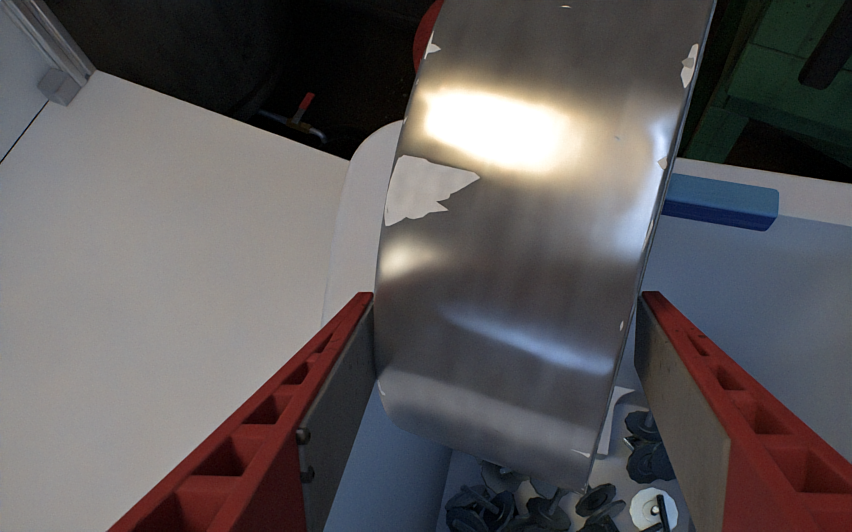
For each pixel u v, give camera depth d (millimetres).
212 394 656
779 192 326
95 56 1154
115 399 661
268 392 111
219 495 85
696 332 130
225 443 97
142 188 755
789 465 91
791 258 351
